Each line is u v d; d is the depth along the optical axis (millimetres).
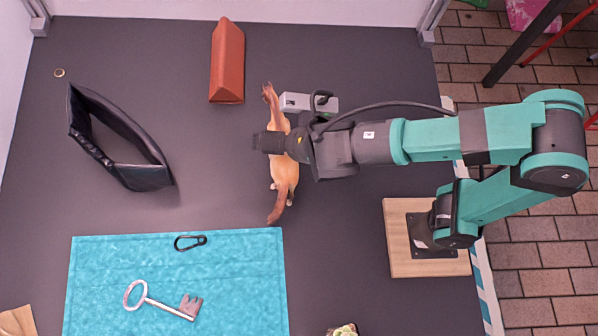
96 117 857
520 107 481
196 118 922
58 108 899
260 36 1018
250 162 897
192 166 881
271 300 795
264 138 699
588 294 1675
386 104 574
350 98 979
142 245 809
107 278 781
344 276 829
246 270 811
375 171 918
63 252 794
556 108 473
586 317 1640
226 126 922
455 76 2000
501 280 1661
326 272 828
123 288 777
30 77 919
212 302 784
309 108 686
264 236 838
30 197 825
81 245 798
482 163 505
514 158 484
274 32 1027
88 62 947
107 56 957
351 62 1017
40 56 941
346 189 896
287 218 860
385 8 1010
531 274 1682
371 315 807
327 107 698
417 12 1027
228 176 881
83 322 750
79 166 858
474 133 493
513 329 1596
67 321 748
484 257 1683
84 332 745
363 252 850
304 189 887
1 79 830
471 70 2022
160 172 758
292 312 795
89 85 926
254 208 861
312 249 842
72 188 840
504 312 1616
